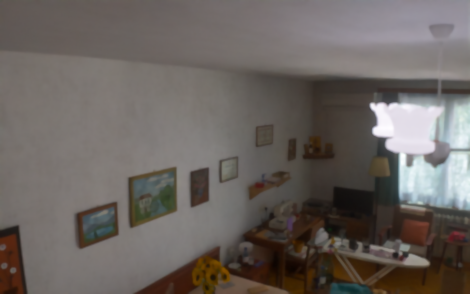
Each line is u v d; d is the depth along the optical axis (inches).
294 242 172.68
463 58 83.40
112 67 98.64
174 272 124.77
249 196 168.63
